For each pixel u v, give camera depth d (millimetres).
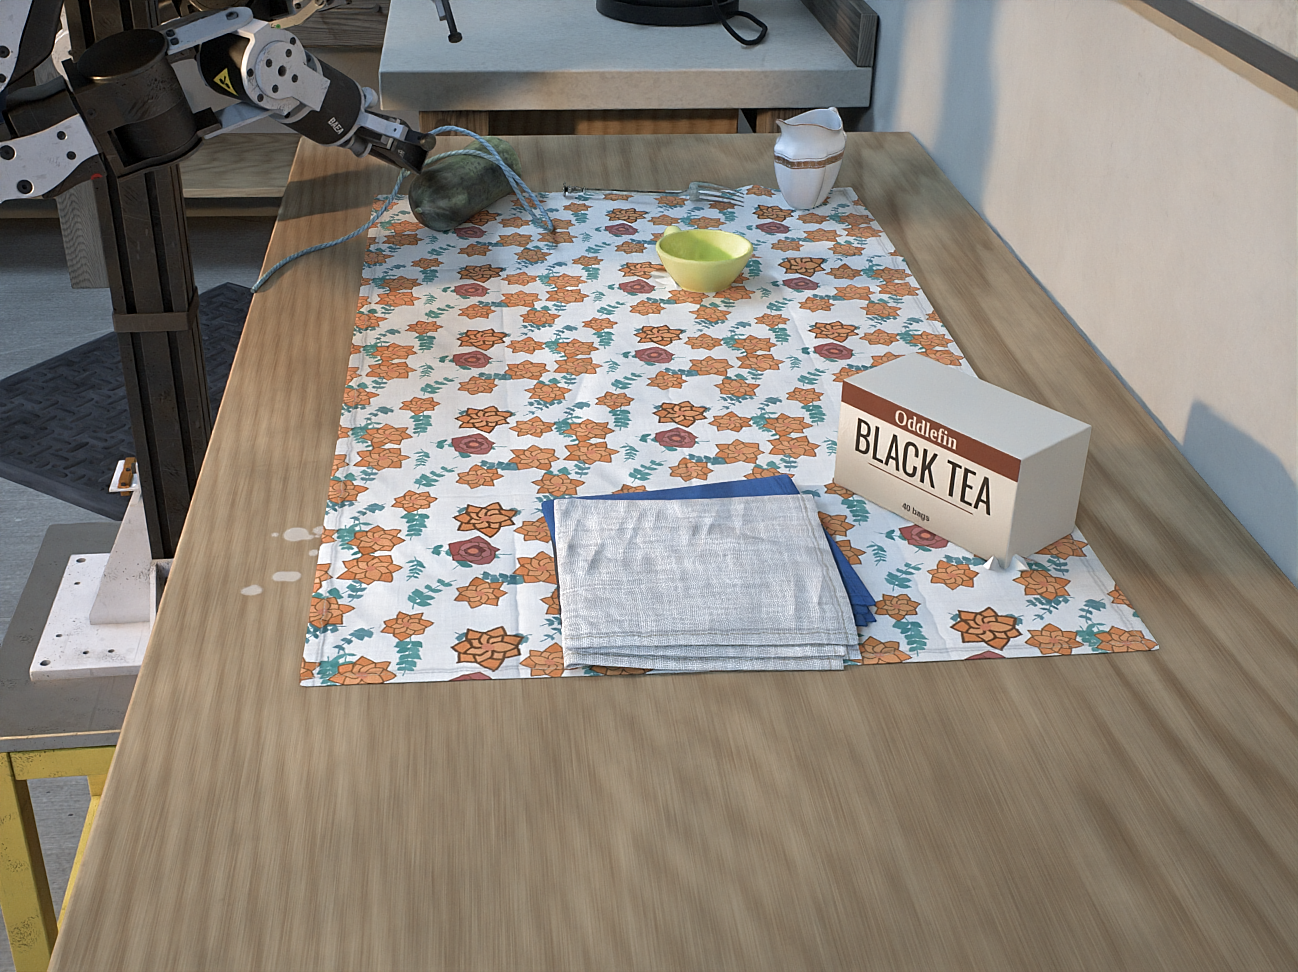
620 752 738
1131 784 725
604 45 1843
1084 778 728
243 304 3368
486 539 901
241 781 715
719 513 906
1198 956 634
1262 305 915
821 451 1005
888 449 921
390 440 1006
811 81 1776
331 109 1185
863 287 1250
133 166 1129
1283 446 896
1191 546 912
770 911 650
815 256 1304
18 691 1409
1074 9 1188
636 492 934
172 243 1317
